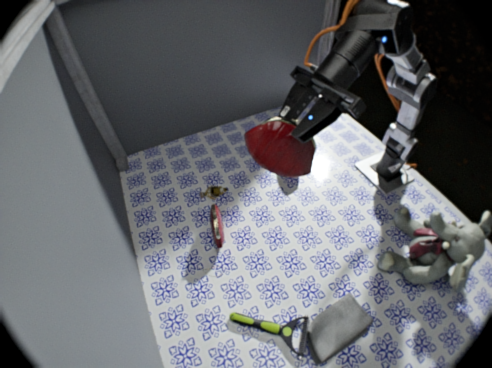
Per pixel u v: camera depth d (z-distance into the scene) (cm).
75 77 63.7
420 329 52.1
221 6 71.9
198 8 69.5
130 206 78.5
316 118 35.2
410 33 35.1
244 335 54.1
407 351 49.4
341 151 92.1
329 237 69.4
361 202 76.8
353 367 48.5
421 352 48.8
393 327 53.2
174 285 61.9
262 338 53.5
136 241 70.3
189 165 89.7
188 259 66.5
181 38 73.6
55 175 36.4
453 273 49.7
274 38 87.4
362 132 99.1
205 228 72.5
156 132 93.0
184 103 89.9
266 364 50.0
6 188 22.9
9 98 28.1
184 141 98.6
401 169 84.2
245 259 66.0
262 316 56.7
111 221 57.5
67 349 22.5
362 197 78.0
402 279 60.4
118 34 64.7
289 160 40.5
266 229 71.7
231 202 78.4
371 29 31.0
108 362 29.4
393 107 236.3
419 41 250.8
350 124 102.7
